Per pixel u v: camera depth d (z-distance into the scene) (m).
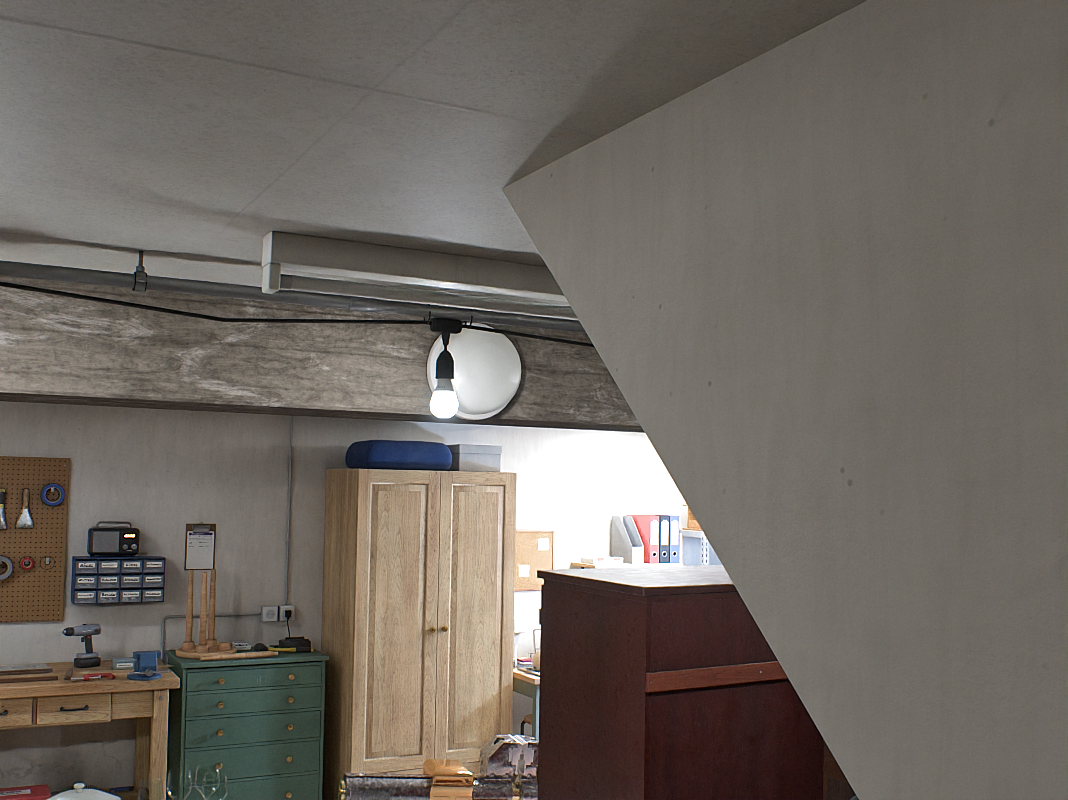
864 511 0.891
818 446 0.944
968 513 0.798
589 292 1.307
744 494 1.030
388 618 5.755
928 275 0.844
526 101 1.185
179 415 5.845
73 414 5.575
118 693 5.027
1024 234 0.767
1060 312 0.738
